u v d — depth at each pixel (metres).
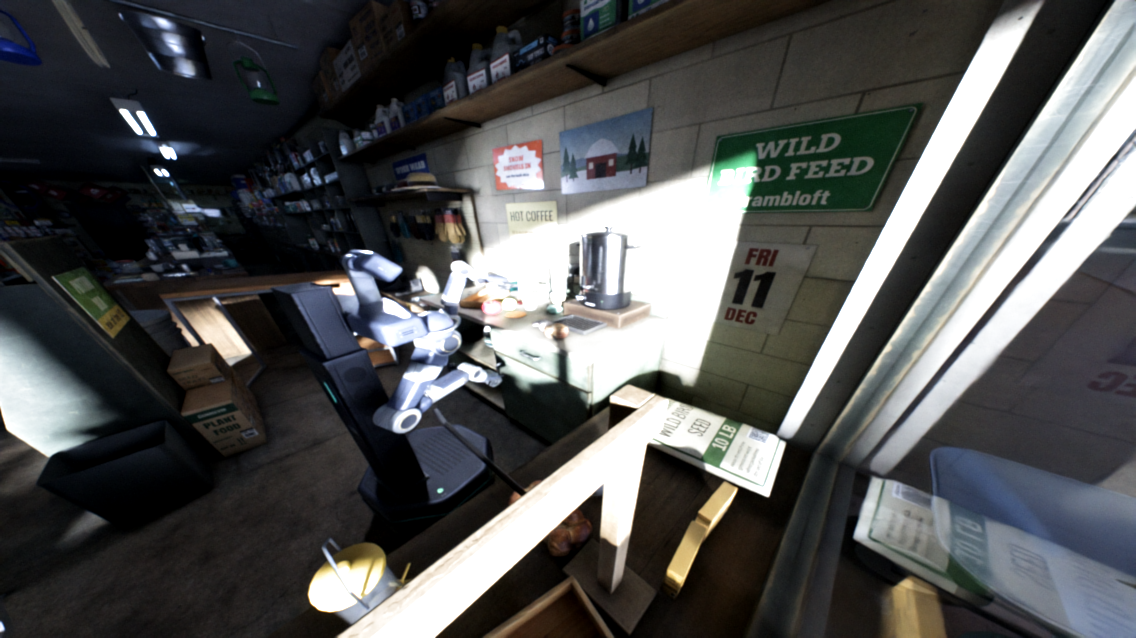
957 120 0.532
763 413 1.321
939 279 0.591
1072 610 0.741
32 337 1.125
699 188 1.116
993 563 0.745
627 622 0.553
